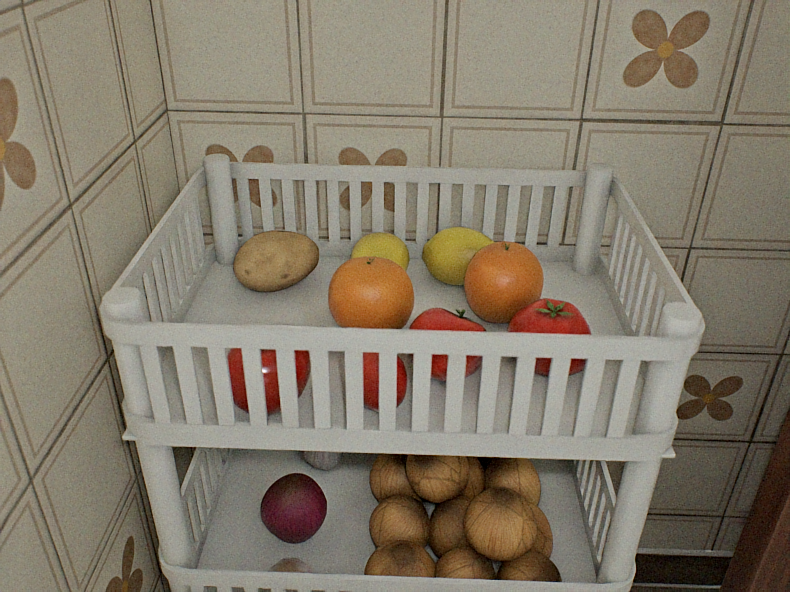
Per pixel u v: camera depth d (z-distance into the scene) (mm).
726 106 767
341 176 759
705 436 1007
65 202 568
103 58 629
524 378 509
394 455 802
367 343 497
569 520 824
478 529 690
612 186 734
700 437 1008
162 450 573
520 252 667
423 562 693
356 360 506
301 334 495
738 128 779
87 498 622
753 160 797
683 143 790
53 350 555
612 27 730
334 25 738
